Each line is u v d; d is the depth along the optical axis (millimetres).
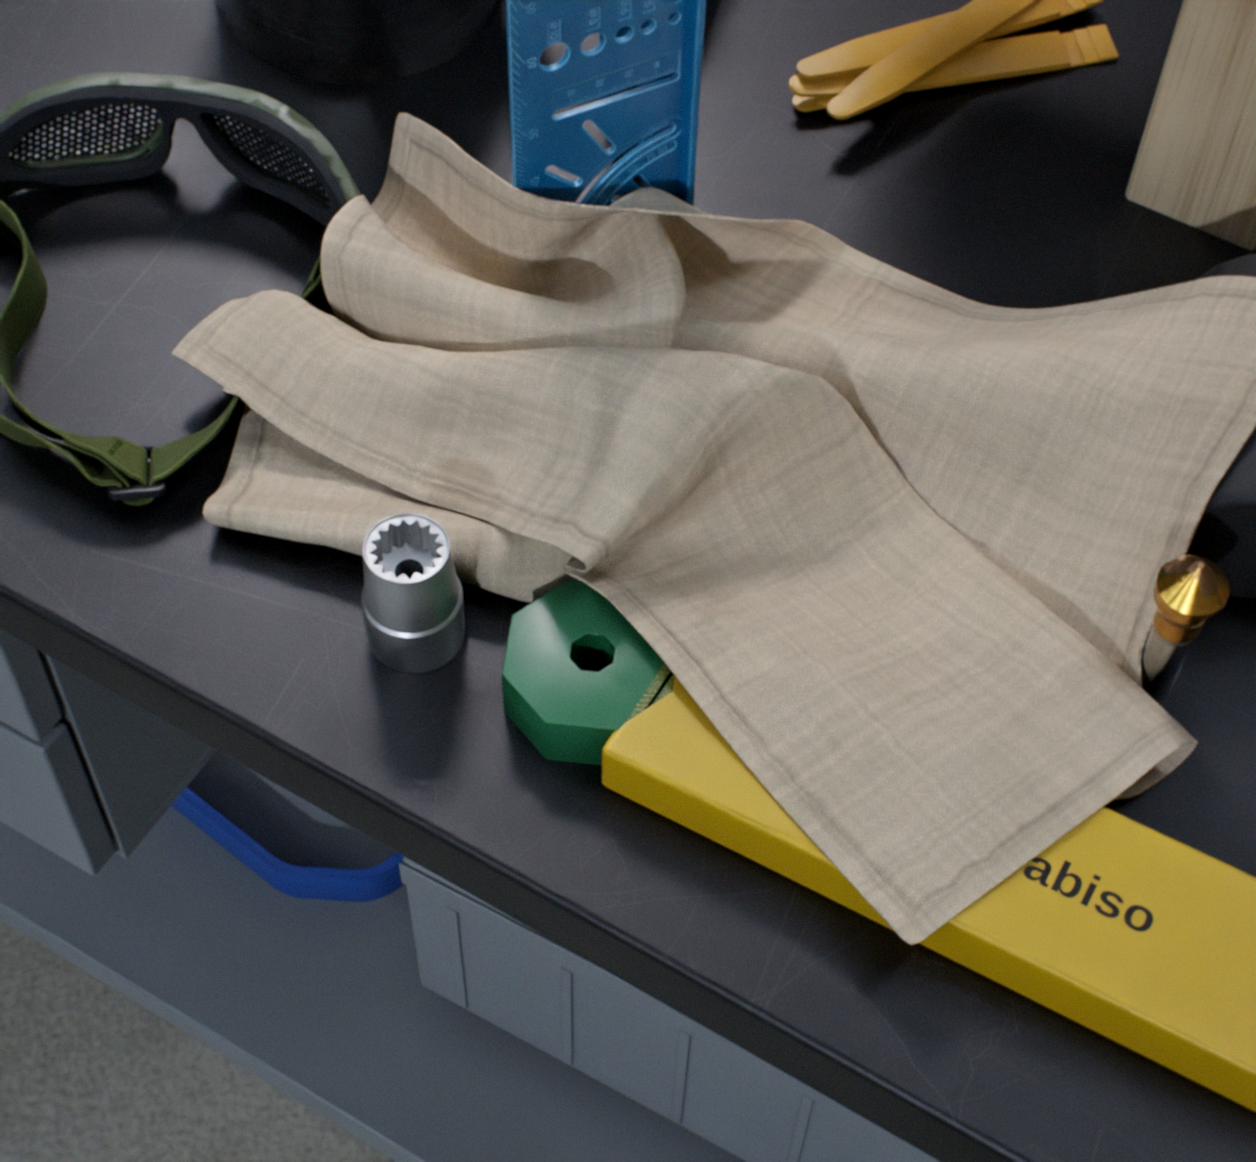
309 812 1307
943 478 687
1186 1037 572
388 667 659
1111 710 627
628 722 623
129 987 1250
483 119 792
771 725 621
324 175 726
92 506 692
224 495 685
